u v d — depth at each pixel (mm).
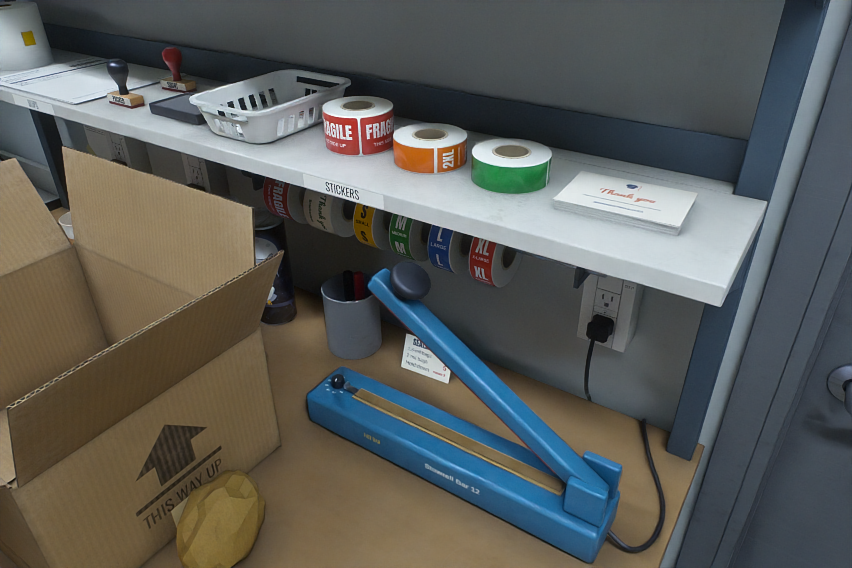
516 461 810
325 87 948
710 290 541
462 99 861
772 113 637
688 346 892
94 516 671
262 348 821
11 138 1768
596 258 588
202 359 725
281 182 909
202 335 679
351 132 779
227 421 804
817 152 687
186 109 926
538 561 759
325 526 802
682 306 870
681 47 725
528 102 860
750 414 873
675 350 907
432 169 741
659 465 883
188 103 952
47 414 537
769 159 658
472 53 873
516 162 684
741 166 678
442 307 1128
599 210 637
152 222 863
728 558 1009
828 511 986
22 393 993
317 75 950
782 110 631
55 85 1086
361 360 1085
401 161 752
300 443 923
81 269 1017
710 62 716
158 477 733
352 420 890
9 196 946
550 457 741
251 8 1060
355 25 959
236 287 662
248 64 1058
